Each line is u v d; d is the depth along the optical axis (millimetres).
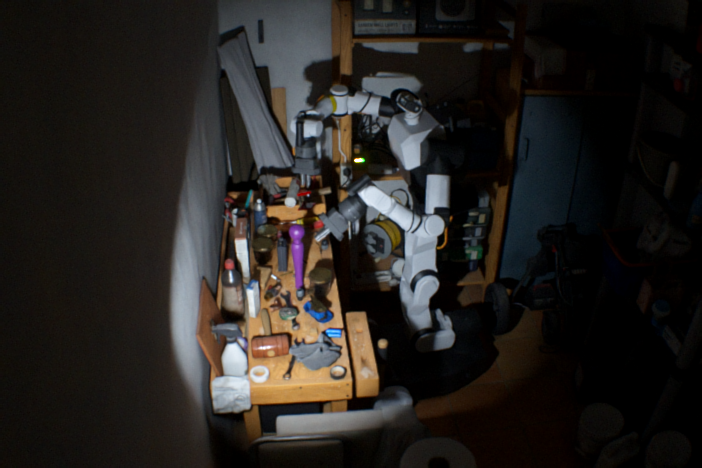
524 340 3526
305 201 3096
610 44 3101
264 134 3306
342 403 2311
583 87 3221
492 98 3436
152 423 1292
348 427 2073
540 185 3506
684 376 2381
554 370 3304
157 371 1401
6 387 587
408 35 2925
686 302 2654
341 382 2087
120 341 1108
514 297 3868
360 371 2127
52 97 770
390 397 2941
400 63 3469
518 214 3591
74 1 837
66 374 793
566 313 3456
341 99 2771
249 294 2311
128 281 1209
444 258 3623
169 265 1666
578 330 3582
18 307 648
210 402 2246
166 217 1644
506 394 3168
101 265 1020
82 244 916
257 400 2095
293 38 3339
